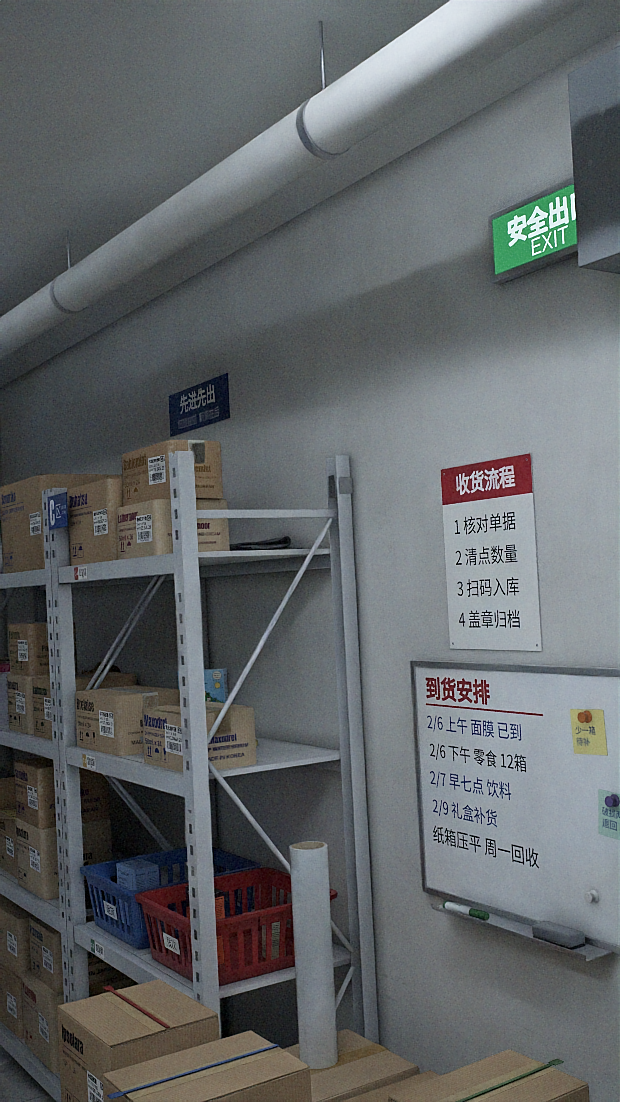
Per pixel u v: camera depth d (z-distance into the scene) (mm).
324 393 3042
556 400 2319
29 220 3063
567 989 2336
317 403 3072
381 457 2832
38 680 3624
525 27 1606
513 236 2378
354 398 2924
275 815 3319
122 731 3105
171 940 2859
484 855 2525
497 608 2481
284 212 3102
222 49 2154
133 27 2054
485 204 2484
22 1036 3909
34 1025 3754
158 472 2903
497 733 2478
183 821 3838
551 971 2374
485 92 2403
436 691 2653
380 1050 2654
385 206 2791
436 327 2637
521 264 2360
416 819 2751
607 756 2212
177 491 2673
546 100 2320
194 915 2681
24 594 5171
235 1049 2147
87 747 3280
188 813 2669
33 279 3623
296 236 3139
